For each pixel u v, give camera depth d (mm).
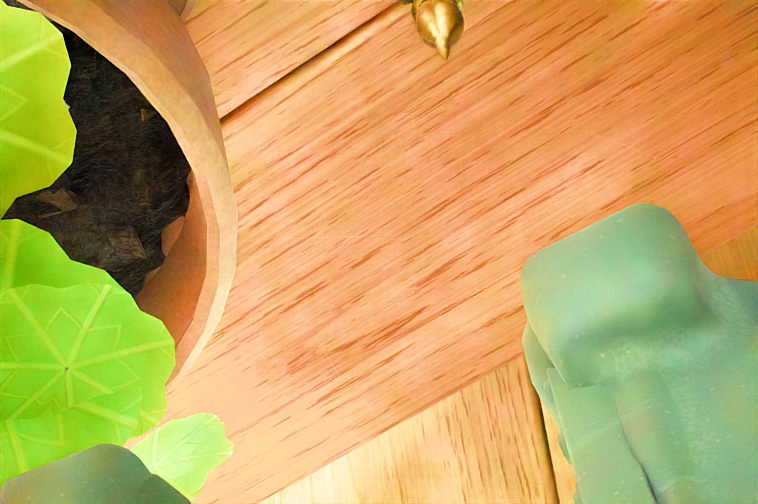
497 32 508
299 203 545
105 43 327
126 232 389
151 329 303
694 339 155
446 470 668
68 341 301
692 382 152
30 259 305
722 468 142
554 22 507
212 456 352
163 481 177
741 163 549
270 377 596
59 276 306
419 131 530
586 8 505
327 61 511
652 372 154
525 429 655
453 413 684
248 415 607
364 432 618
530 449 648
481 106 526
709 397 149
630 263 155
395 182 543
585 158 542
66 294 295
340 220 551
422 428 689
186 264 390
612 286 155
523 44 512
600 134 537
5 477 302
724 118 536
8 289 304
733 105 533
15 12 292
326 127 526
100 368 305
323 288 570
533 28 508
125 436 307
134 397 307
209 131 347
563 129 534
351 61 511
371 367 596
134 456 176
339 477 703
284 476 630
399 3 501
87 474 171
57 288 294
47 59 299
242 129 524
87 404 307
